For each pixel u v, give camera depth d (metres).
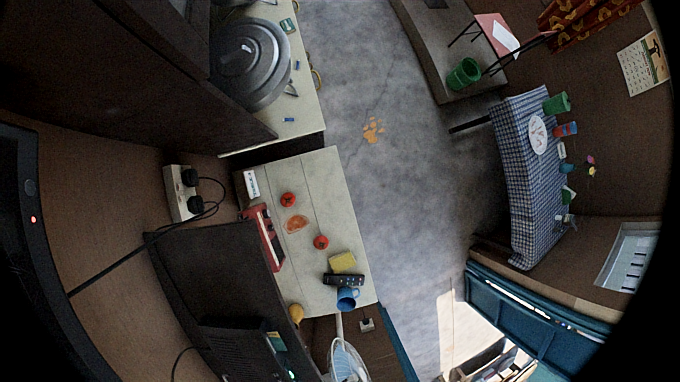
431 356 1.134
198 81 0.227
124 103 0.187
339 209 0.770
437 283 1.345
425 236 1.438
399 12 1.755
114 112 0.191
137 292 0.186
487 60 1.538
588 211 0.623
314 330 0.997
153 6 0.116
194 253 0.269
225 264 0.268
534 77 1.162
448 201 1.489
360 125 1.609
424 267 1.383
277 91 0.560
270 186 0.786
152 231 0.281
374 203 1.496
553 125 0.834
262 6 0.807
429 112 1.632
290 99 0.722
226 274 0.264
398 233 1.448
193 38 0.191
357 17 1.809
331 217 0.764
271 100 0.570
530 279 0.634
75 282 0.075
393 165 1.550
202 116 0.324
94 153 0.207
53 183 0.103
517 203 0.869
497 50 1.051
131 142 0.308
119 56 0.120
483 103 1.653
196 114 0.307
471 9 1.642
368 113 1.627
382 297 1.336
